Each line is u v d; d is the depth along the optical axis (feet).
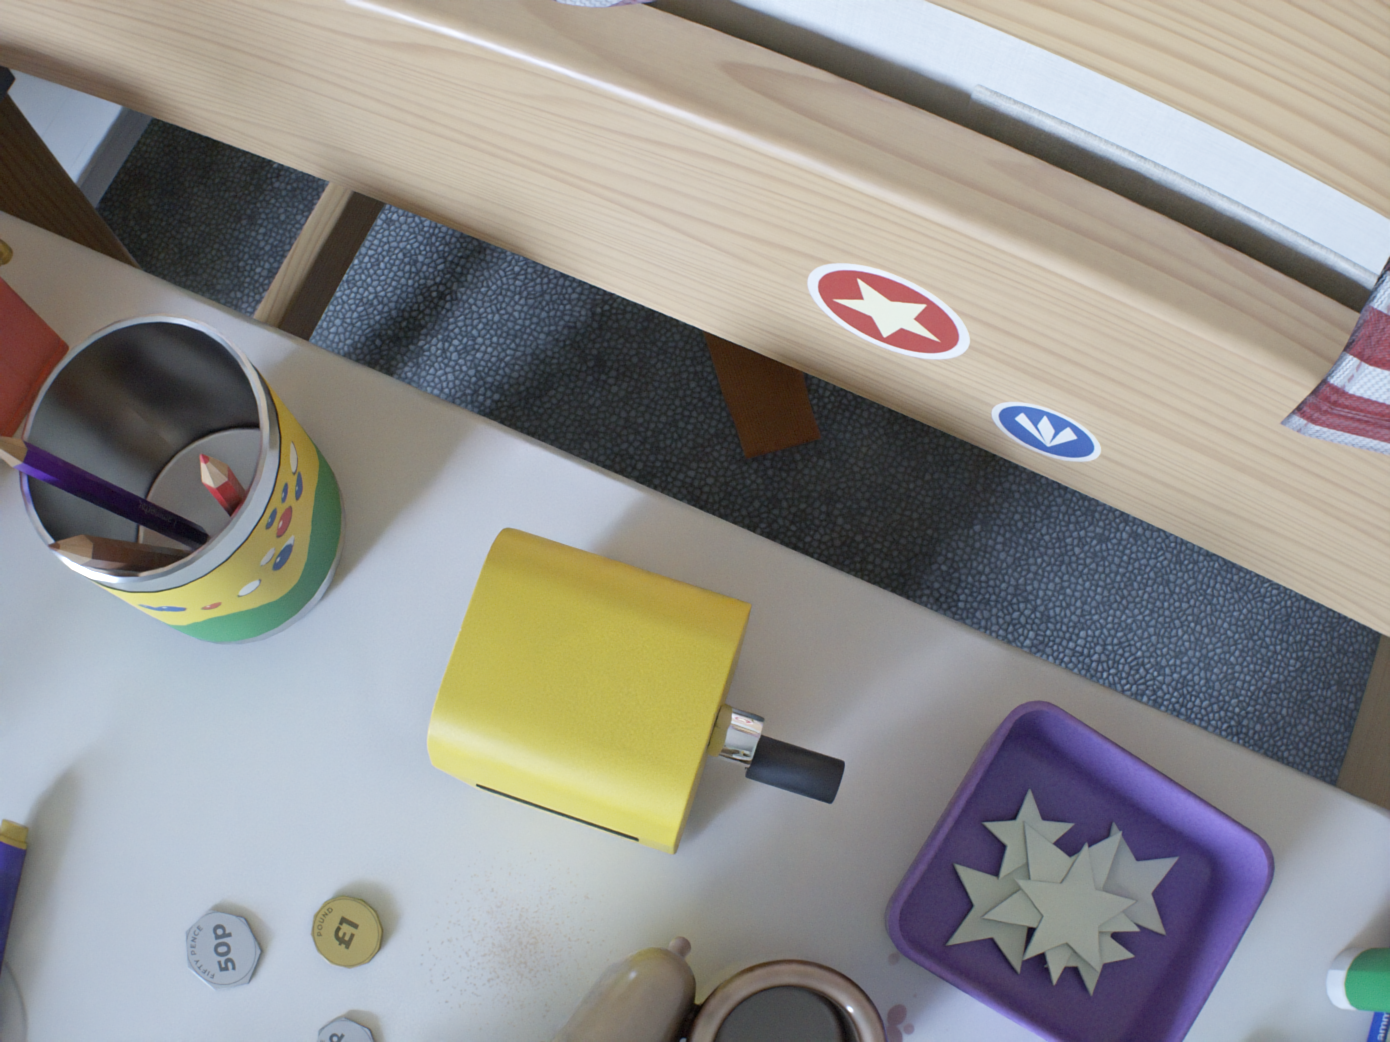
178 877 1.426
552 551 1.165
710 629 1.136
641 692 1.122
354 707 1.473
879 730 1.468
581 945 1.414
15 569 1.507
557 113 1.061
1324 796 1.446
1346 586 1.222
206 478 1.133
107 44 1.271
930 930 1.407
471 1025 1.392
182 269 4.156
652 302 1.343
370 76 1.127
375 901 1.423
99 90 1.402
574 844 1.439
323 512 1.403
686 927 1.418
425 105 1.140
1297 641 3.878
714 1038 1.227
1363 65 0.622
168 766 1.455
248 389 1.385
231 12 1.107
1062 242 0.962
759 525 3.961
